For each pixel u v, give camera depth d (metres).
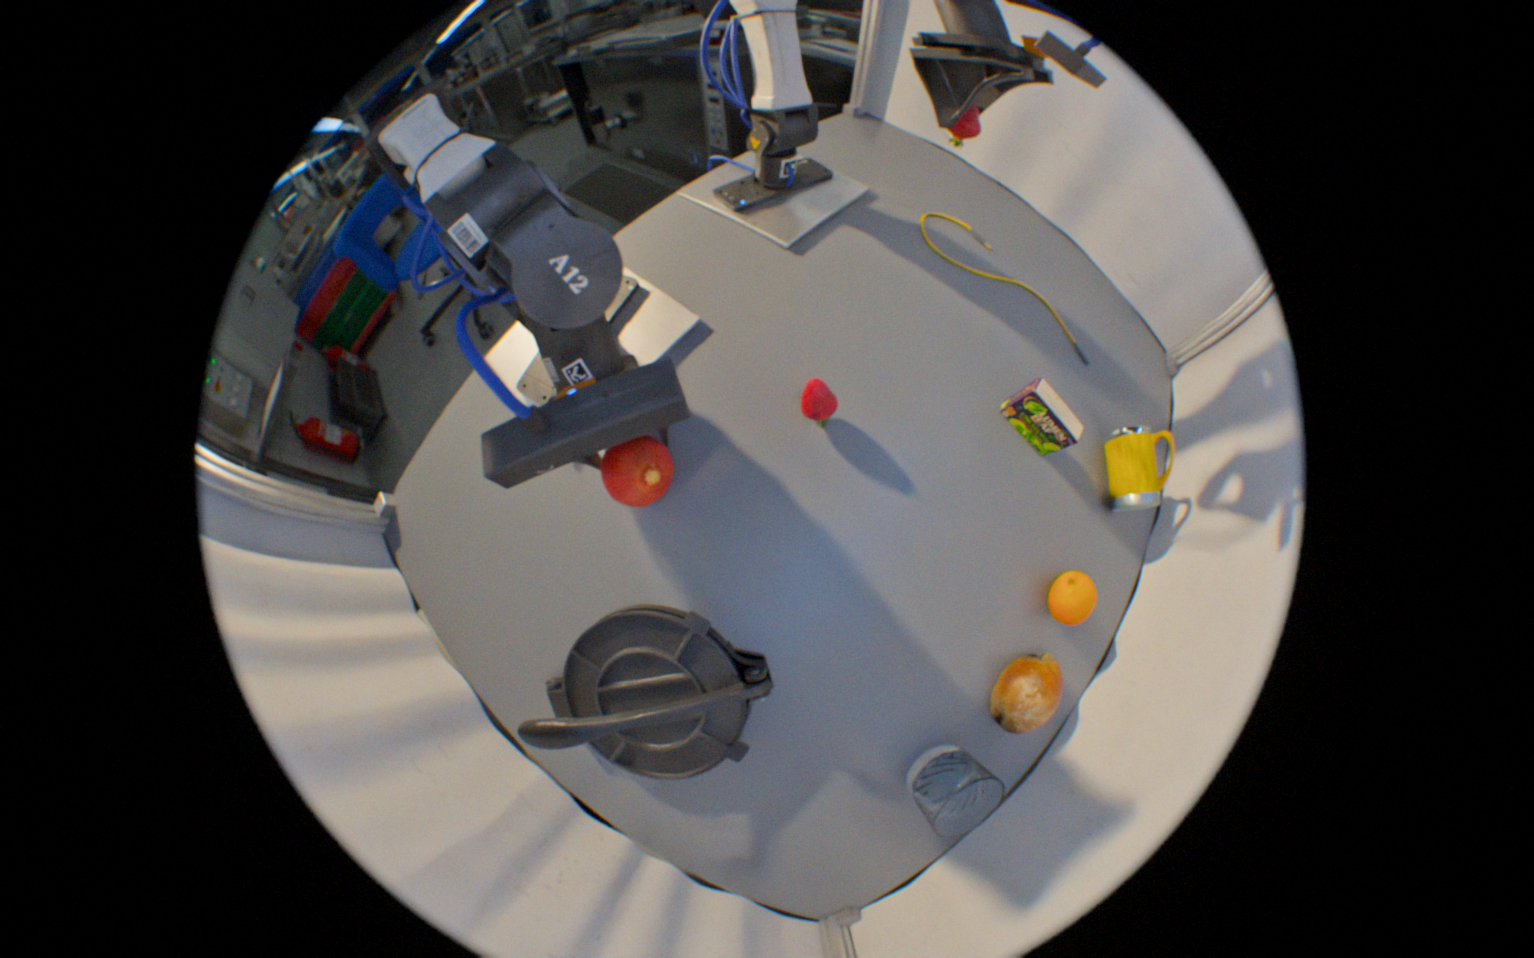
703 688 0.303
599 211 1.540
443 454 0.386
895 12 0.220
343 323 1.110
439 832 0.107
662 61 0.699
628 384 0.183
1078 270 0.436
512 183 0.140
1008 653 0.317
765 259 0.428
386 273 0.881
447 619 0.339
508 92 1.433
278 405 0.562
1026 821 0.202
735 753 0.283
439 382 1.351
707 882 0.346
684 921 0.173
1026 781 0.266
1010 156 0.411
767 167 0.400
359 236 0.654
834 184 0.453
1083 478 0.356
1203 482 0.240
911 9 0.191
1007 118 0.331
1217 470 0.208
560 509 0.366
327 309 0.926
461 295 1.471
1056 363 0.391
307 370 0.865
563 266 0.140
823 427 0.377
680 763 0.286
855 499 0.361
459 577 0.351
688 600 0.344
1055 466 0.361
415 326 1.457
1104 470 0.356
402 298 1.538
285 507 0.165
